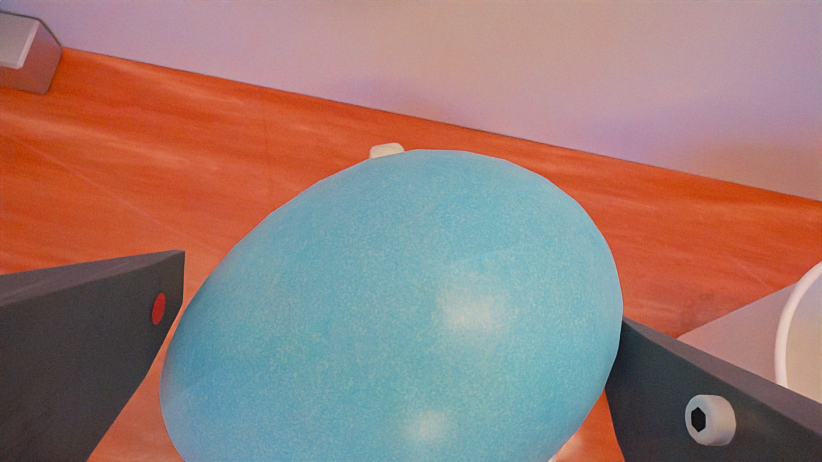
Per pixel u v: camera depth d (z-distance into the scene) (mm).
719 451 73
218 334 83
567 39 233
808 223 324
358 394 75
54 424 72
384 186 85
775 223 322
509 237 80
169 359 91
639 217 315
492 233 80
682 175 324
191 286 281
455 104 296
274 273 82
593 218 312
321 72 288
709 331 255
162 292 93
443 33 243
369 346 75
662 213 317
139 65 308
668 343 89
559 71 254
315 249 81
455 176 86
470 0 221
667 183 322
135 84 305
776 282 313
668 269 308
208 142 301
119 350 83
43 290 67
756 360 204
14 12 281
